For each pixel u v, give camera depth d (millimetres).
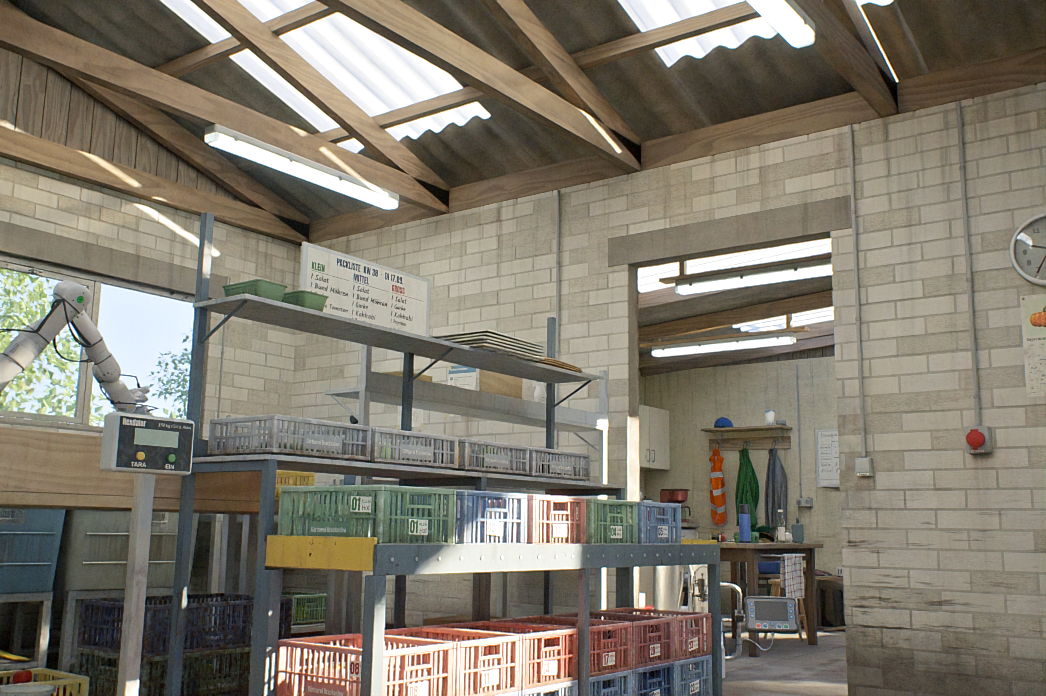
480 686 2928
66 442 2918
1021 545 4136
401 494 3018
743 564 9283
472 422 5936
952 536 4298
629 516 3753
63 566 4954
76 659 3497
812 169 4916
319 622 6142
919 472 4415
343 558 2676
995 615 4154
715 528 10003
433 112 5673
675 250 5296
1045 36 4468
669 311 8676
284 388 6855
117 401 3642
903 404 4497
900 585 4391
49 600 4839
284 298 3355
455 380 6055
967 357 4368
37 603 5353
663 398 10562
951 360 4405
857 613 4480
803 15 3777
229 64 5822
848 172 4808
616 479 5307
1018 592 4120
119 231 5976
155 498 3130
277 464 3145
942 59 4737
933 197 4555
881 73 4552
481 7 5010
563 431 5552
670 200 5368
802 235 4894
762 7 3603
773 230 4986
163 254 6197
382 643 2596
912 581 4364
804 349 9677
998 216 4381
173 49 5787
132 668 2610
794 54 4870
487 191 6139
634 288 5506
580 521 3402
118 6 5529
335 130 6093
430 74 5561
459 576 5821
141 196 6069
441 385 4259
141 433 2668
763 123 5113
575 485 4232
